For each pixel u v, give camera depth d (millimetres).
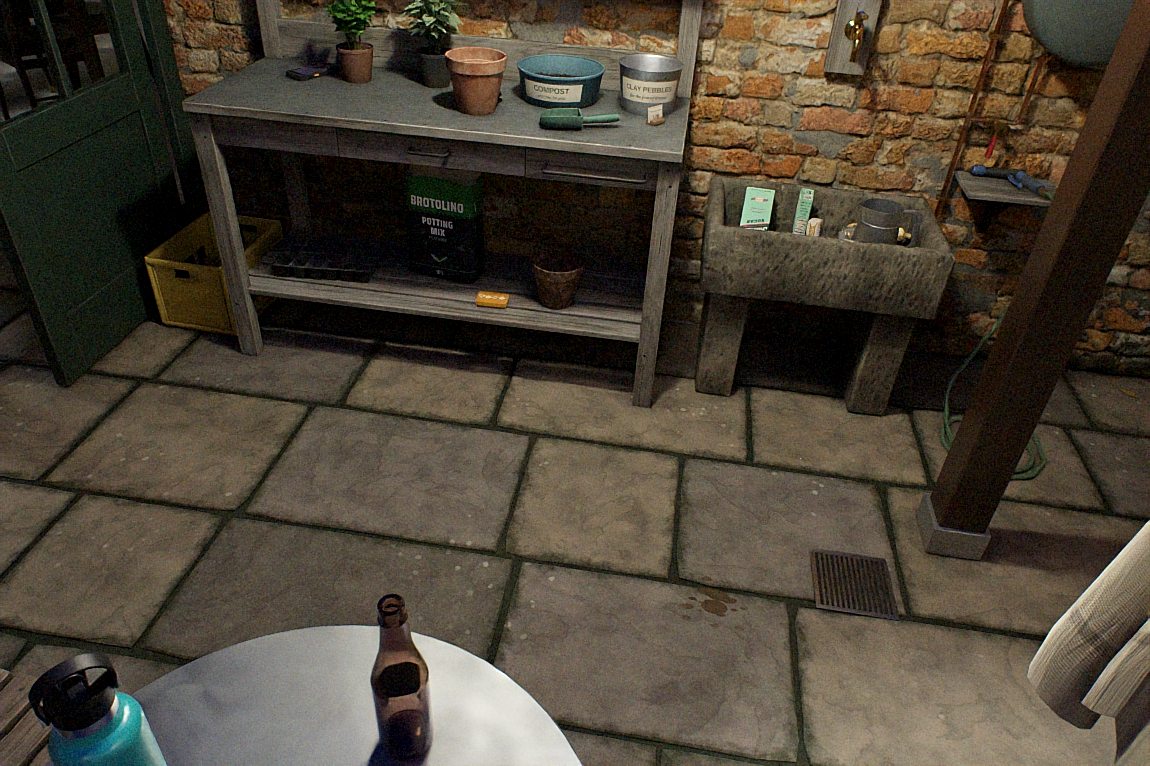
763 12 2471
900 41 2451
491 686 978
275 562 2055
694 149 2725
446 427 2525
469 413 2587
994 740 1754
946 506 2113
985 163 2603
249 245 3112
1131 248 2698
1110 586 589
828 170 2692
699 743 1715
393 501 2251
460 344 2909
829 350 3000
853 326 2748
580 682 1819
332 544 2113
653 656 1884
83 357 2626
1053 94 2468
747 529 2232
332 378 2704
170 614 1912
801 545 2193
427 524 2187
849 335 2789
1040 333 1796
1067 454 2569
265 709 939
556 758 909
